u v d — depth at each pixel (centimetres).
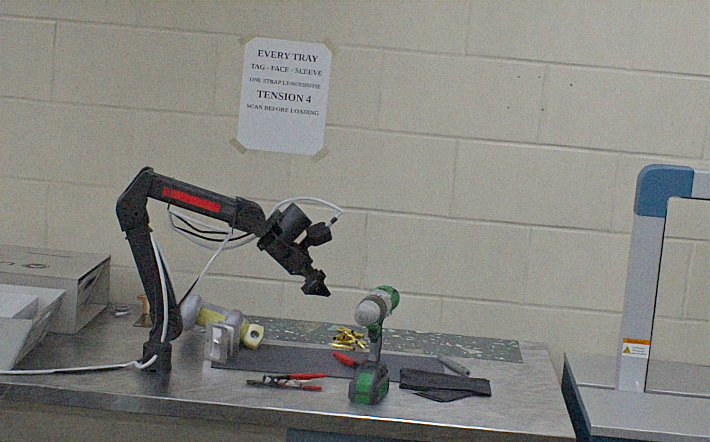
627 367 312.2
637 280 308.9
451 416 282.7
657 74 340.4
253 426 359.9
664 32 338.8
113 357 304.5
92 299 349.6
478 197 347.5
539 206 347.1
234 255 352.9
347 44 343.0
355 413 279.3
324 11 342.0
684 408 302.9
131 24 344.9
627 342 311.2
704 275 347.7
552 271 349.5
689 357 351.3
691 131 342.2
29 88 348.8
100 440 362.6
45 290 311.3
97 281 342.1
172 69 346.2
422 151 346.3
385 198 348.7
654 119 342.2
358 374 286.6
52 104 349.1
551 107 343.0
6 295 306.9
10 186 353.0
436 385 301.1
